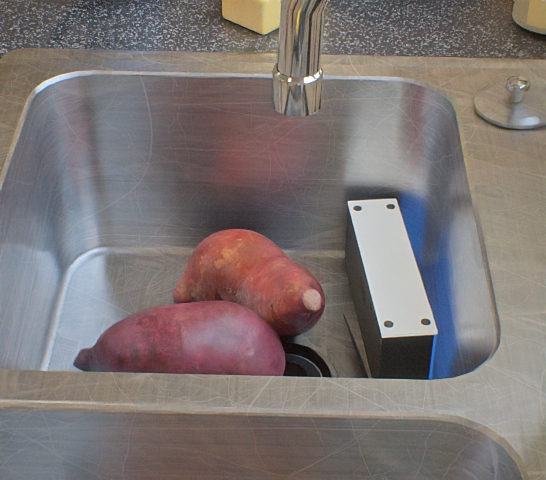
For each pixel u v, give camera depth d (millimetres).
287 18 587
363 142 1088
